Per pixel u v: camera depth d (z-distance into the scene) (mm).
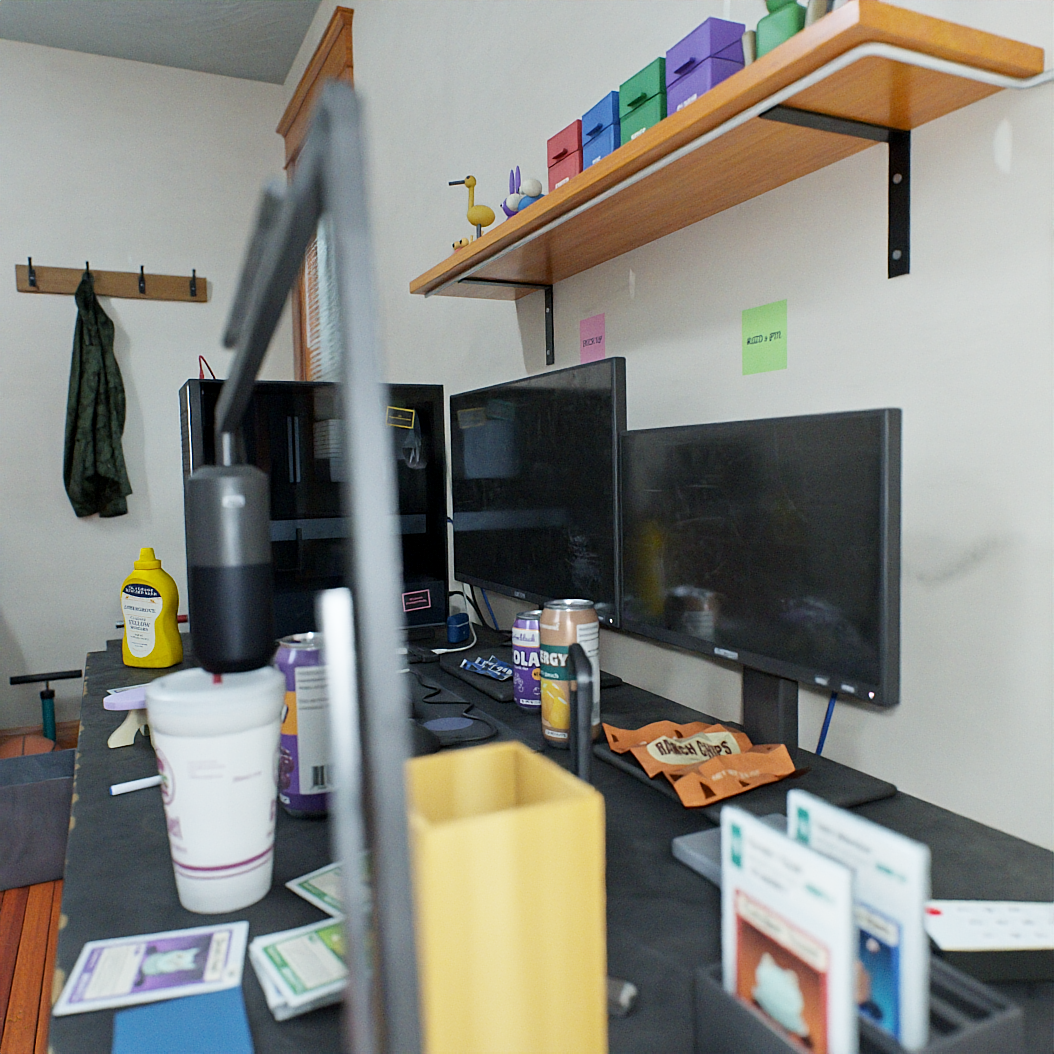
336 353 271
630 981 523
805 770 799
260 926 596
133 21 2866
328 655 255
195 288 3243
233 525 545
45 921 2096
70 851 721
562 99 1399
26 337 3036
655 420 1207
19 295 3020
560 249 1223
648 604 976
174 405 3252
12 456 3035
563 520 1149
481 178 1703
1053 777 716
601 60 1289
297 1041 474
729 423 837
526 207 1088
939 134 784
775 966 401
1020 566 733
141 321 3190
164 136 3192
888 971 396
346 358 260
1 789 2240
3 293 3000
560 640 942
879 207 847
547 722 960
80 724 1094
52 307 3065
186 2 2757
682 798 754
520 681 1094
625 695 1176
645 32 1185
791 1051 377
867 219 861
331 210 268
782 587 780
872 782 806
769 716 868
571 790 368
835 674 728
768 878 403
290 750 771
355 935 251
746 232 1021
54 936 2026
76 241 3087
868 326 866
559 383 1141
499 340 1663
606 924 589
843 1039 365
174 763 601
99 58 3090
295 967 522
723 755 806
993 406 749
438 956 326
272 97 3347
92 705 1181
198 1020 473
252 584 553
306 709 765
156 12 2813
